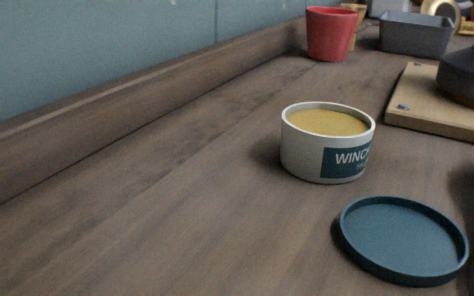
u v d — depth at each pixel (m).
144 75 0.449
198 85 0.551
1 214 0.301
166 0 0.490
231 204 0.329
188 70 0.520
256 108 0.531
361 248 0.278
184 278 0.252
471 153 0.430
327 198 0.341
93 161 0.385
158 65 0.489
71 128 0.363
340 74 0.698
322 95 0.590
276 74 0.682
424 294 0.243
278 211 0.322
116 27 0.424
